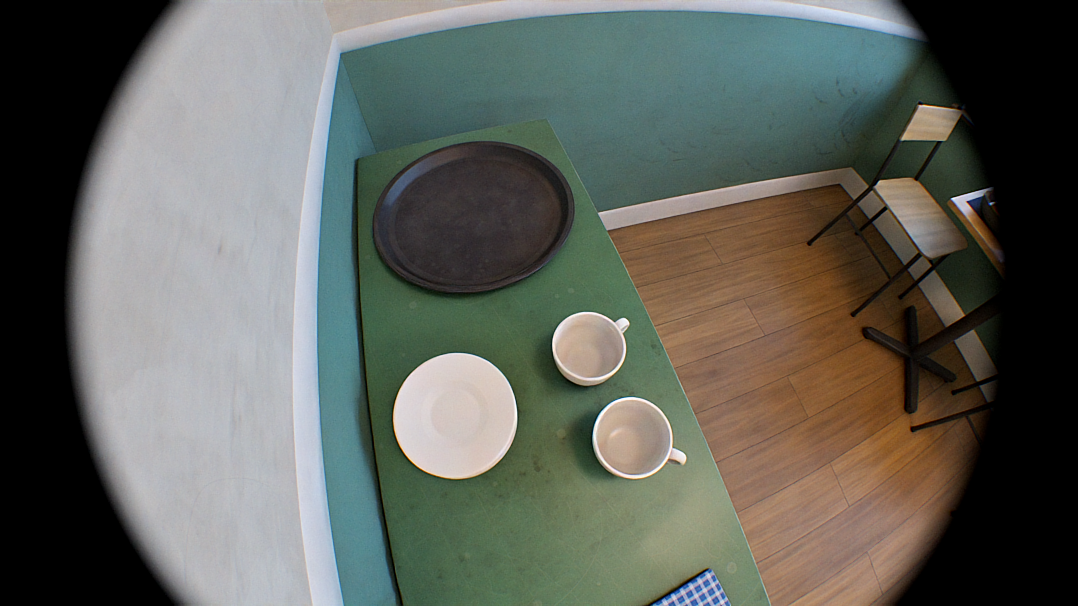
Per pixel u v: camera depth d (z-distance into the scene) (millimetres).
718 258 1589
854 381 1292
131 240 158
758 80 1138
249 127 318
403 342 530
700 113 1218
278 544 221
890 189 1219
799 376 1313
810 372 1319
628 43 934
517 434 467
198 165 231
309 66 526
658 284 1521
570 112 1092
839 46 1054
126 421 132
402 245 613
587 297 566
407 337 534
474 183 684
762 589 363
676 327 1424
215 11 253
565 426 472
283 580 209
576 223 639
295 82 458
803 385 1294
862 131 1517
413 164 686
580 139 1194
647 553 394
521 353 522
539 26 839
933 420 1078
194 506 160
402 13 722
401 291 572
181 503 151
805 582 950
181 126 211
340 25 697
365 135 901
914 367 1263
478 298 566
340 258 540
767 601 355
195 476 169
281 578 208
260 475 231
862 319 1433
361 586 311
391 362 514
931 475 1074
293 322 350
